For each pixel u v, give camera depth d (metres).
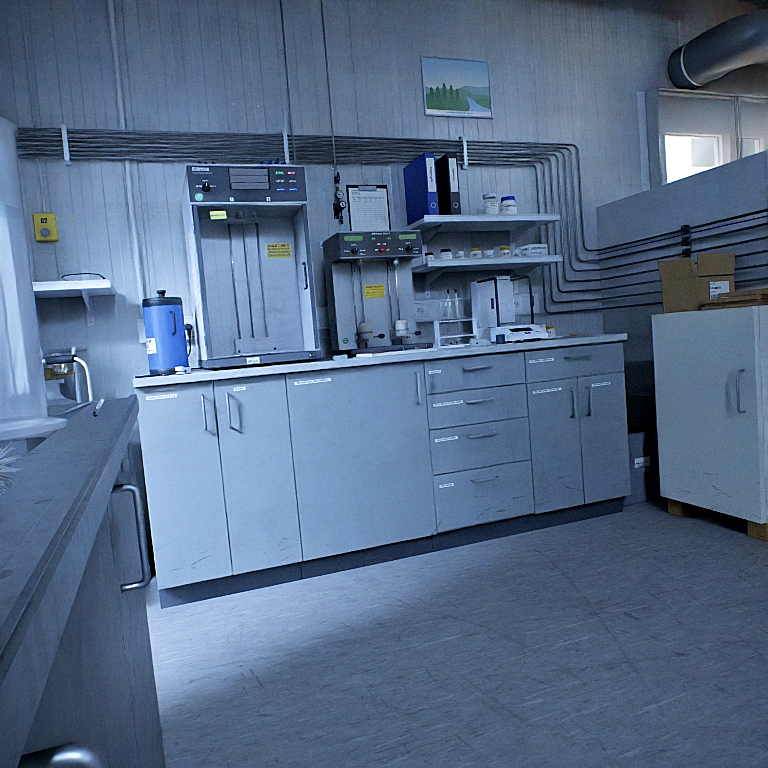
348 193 3.269
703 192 3.067
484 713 1.593
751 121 4.088
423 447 2.697
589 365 2.974
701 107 3.956
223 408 2.404
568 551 2.677
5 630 0.171
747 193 2.842
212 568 2.415
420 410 2.685
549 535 2.901
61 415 0.934
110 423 0.702
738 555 2.472
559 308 3.751
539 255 3.331
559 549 2.710
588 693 1.640
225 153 3.057
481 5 3.493
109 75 2.866
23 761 0.249
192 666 1.956
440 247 3.469
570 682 1.698
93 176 2.862
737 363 2.584
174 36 2.954
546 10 3.637
